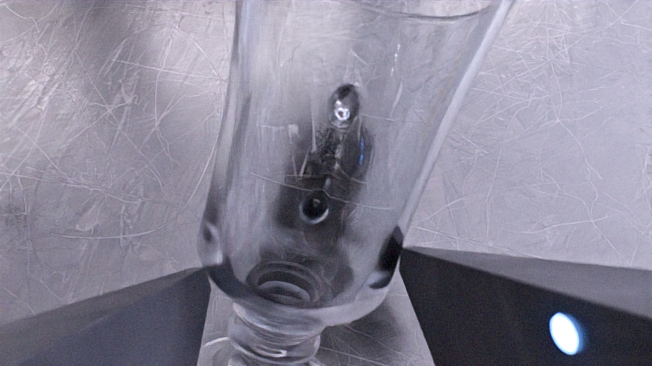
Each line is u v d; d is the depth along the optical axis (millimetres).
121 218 177
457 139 190
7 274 170
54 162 180
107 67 190
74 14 195
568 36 204
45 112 185
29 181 178
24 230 174
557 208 186
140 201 179
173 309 89
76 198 178
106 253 174
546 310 52
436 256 95
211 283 173
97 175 180
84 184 179
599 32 205
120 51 192
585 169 190
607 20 207
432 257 96
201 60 193
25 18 194
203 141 185
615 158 192
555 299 50
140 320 71
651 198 189
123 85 189
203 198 180
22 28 193
